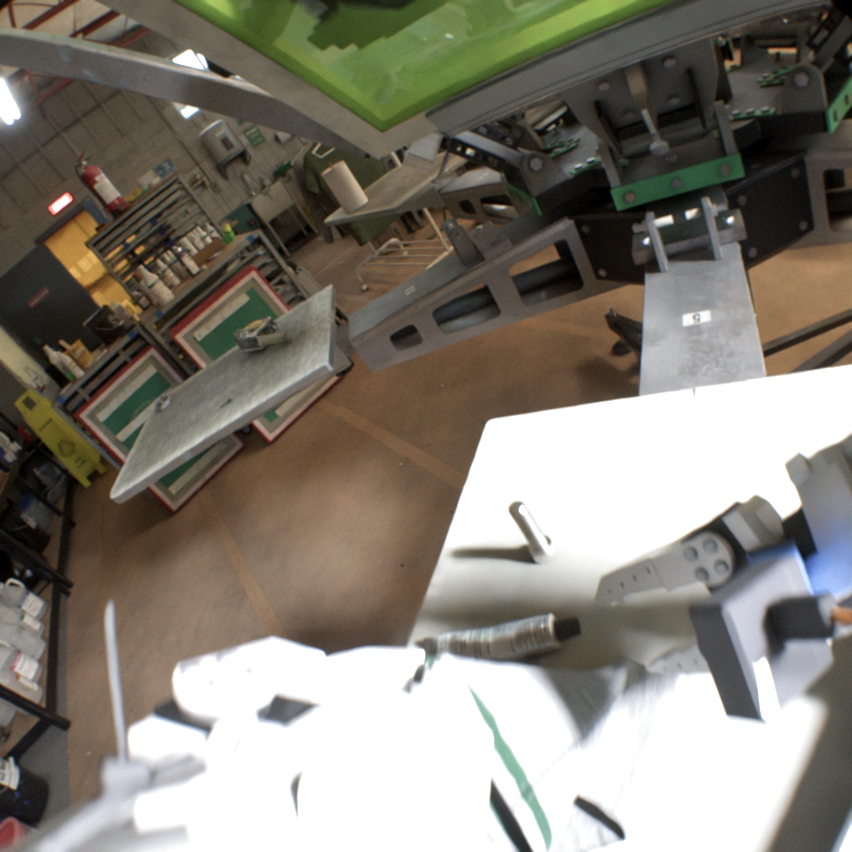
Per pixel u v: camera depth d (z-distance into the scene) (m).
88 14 3.929
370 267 4.321
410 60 0.424
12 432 4.197
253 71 0.412
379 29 0.383
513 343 2.354
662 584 0.227
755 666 0.120
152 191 3.361
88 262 9.369
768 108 0.648
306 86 0.443
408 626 1.546
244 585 2.103
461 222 3.982
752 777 0.217
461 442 2.043
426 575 1.656
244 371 1.061
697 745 0.242
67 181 5.300
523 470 0.458
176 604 2.264
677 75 0.517
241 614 1.980
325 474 2.383
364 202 1.699
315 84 0.443
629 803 0.230
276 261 2.972
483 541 0.425
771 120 0.649
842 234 0.718
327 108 0.479
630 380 1.798
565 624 0.316
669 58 0.486
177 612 2.215
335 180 1.634
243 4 0.337
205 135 5.746
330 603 1.781
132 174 5.680
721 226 0.600
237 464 2.945
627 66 0.492
